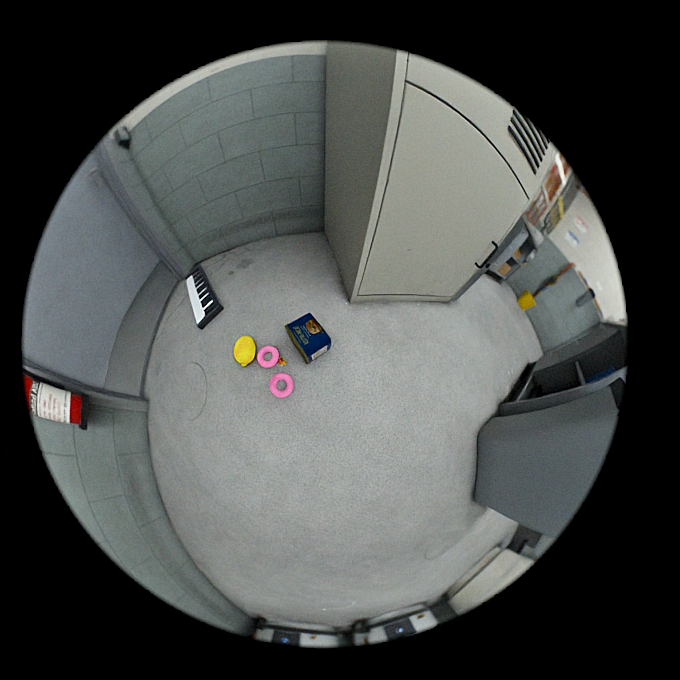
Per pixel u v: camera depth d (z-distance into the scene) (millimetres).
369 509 226
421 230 228
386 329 471
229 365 412
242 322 479
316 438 334
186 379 380
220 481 243
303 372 410
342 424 351
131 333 281
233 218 546
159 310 483
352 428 346
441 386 384
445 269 346
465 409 340
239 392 378
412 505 212
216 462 272
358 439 332
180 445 269
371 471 288
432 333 470
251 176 341
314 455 313
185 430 300
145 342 380
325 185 461
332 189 379
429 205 160
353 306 508
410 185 129
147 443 215
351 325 475
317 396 383
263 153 234
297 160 315
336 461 306
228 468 270
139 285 300
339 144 155
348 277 471
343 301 517
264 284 559
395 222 219
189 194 262
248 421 344
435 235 232
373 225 232
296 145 229
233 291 550
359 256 330
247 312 498
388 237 261
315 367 416
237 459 289
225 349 435
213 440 304
